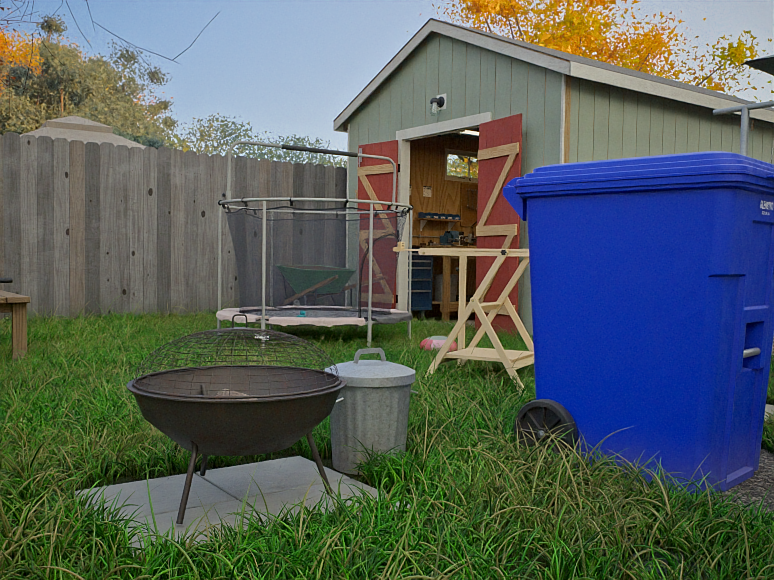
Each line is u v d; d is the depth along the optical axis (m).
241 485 2.399
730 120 7.883
